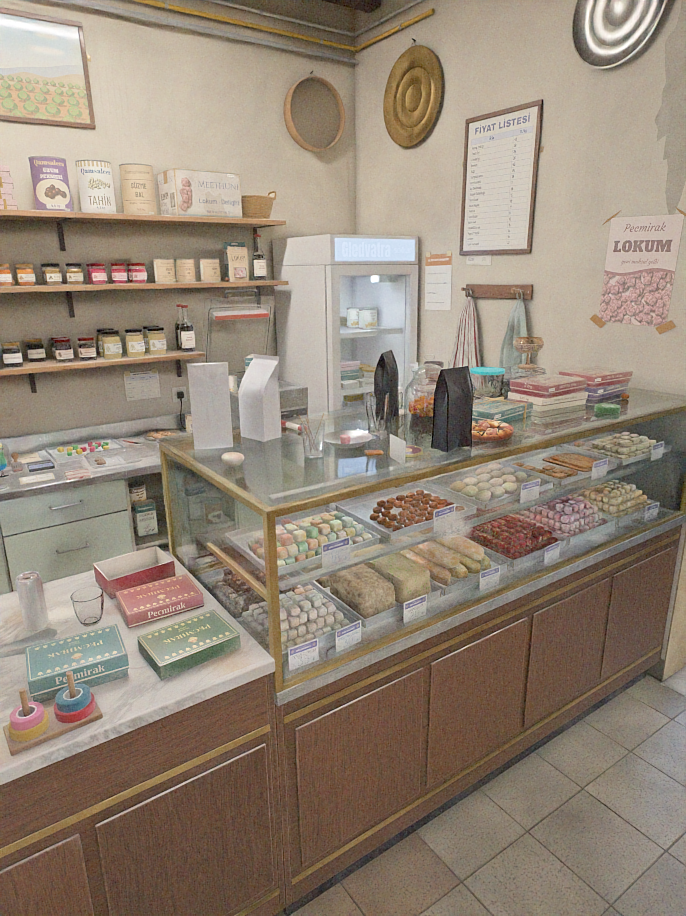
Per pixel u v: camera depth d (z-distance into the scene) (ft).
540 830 6.592
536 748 7.673
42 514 8.793
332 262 10.363
